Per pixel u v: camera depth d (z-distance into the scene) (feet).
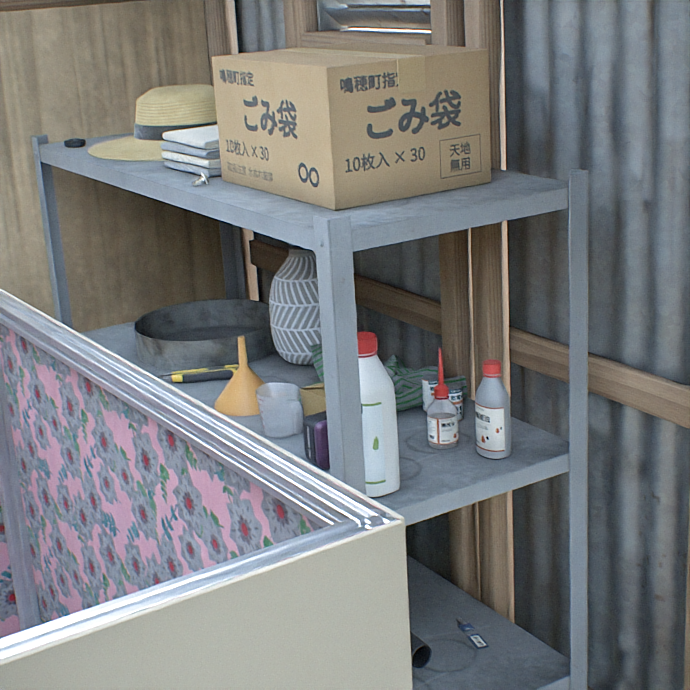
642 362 6.405
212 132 7.025
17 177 8.705
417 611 7.513
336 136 5.650
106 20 8.778
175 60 9.119
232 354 8.023
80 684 3.047
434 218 5.568
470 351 7.409
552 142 6.594
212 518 4.652
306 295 7.748
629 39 5.955
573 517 6.478
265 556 3.370
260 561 3.328
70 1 8.810
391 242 5.475
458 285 7.244
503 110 6.729
